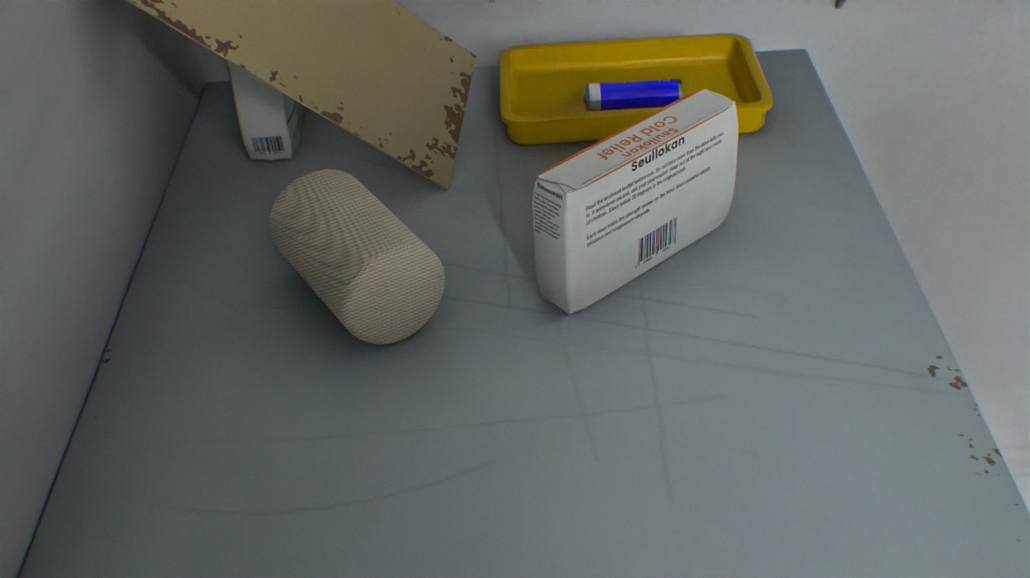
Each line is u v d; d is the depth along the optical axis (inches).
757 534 16.12
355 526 16.59
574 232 19.02
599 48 26.45
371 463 17.54
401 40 23.65
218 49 20.73
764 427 17.72
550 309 20.19
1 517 15.86
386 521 16.63
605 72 26.50
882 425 17.63
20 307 16.82
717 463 17.19
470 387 18.74
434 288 19.39
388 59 23.27
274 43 21.56
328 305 19.24
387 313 19.12
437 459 17.53
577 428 17.90
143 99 22.83
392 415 18.32
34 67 17.77
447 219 22.49
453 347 19.53
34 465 16.99
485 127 25.16
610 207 19.36
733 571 15.65
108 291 20.36
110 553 16.42
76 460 17.89
